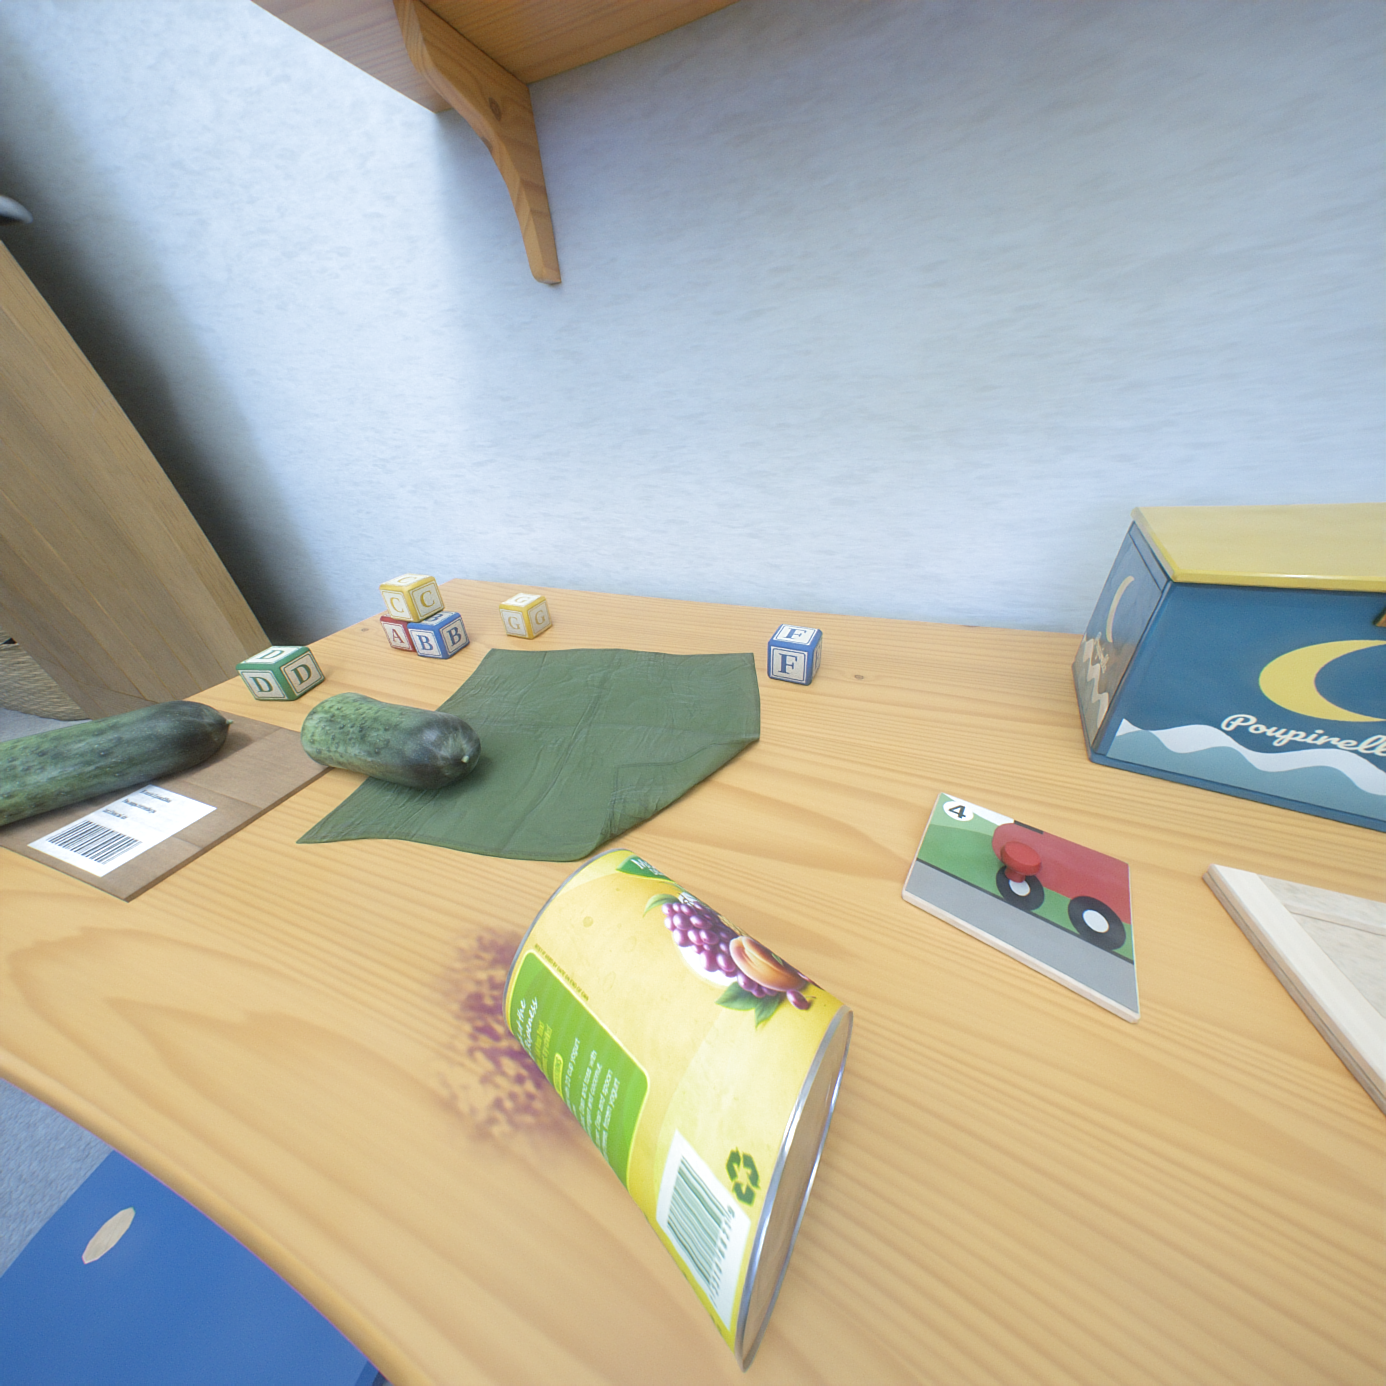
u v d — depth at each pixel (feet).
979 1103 0.634
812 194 1.409
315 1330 1.051
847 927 0.811
